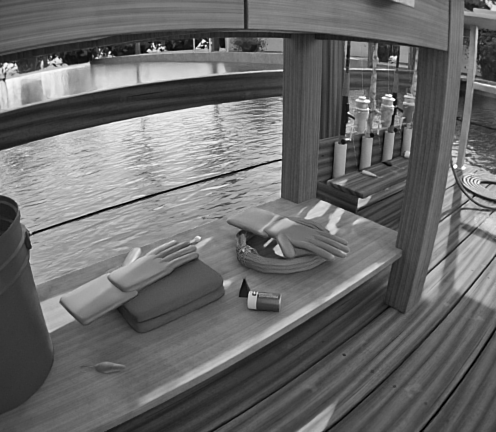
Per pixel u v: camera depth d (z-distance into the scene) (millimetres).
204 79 1061
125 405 523
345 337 915
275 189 3298
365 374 799
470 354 820
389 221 1488
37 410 492
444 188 863
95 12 266
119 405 522
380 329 931
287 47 1010
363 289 1089
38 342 534
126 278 721
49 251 2373
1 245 438
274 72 1216
